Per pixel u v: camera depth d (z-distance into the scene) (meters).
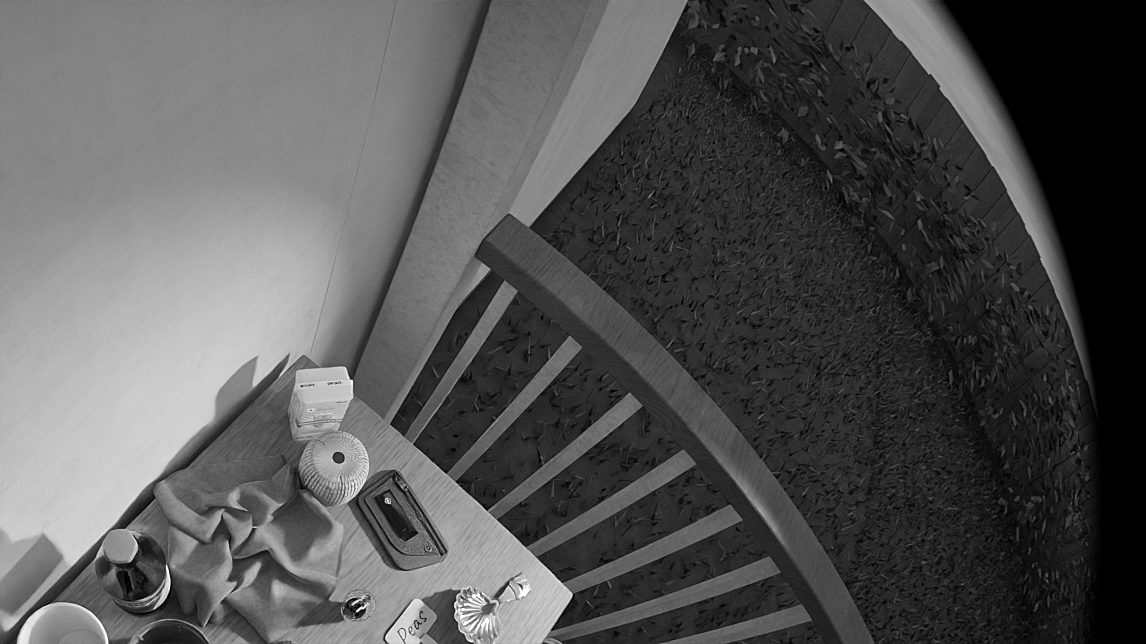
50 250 0.341
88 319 0.426
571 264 0.717
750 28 2.151
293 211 0.539
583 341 0.714
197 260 0.479
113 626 0.740
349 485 0.711
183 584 0.724
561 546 1.680
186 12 0.262
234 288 0.568
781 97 2.126
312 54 0.366
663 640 1.593
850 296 2.040
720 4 2.166
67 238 0.345
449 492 0.779
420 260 0.837
